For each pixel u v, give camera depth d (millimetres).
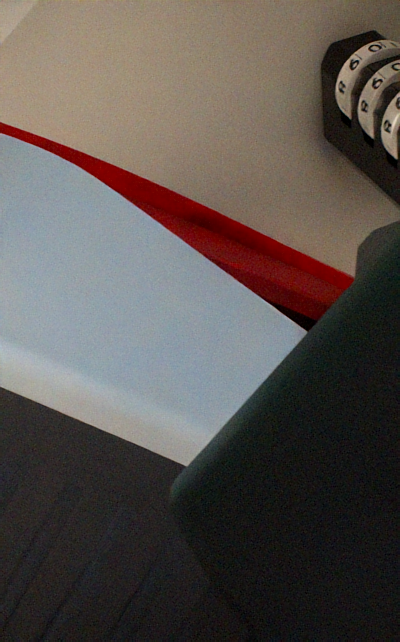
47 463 97
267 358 106
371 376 52
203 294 111
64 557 99
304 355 55
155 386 98
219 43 309
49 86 299
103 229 112
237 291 114
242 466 55
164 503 97
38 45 294
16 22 291
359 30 320
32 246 105
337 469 52
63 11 293
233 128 319
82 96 303
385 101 302
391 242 56
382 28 322
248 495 54
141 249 112
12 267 101
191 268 114
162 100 310
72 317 100
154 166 316
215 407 99
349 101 311
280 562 53
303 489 53
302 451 53
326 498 52
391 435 51
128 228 115
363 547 51
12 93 297
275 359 106
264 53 314
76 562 99
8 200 110
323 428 53
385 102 302
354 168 322
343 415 53
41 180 116
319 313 127
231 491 55
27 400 95
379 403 52
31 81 297
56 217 110
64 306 100
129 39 301
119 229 114
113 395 96
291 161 329
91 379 96
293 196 333
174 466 97
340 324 55
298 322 141
